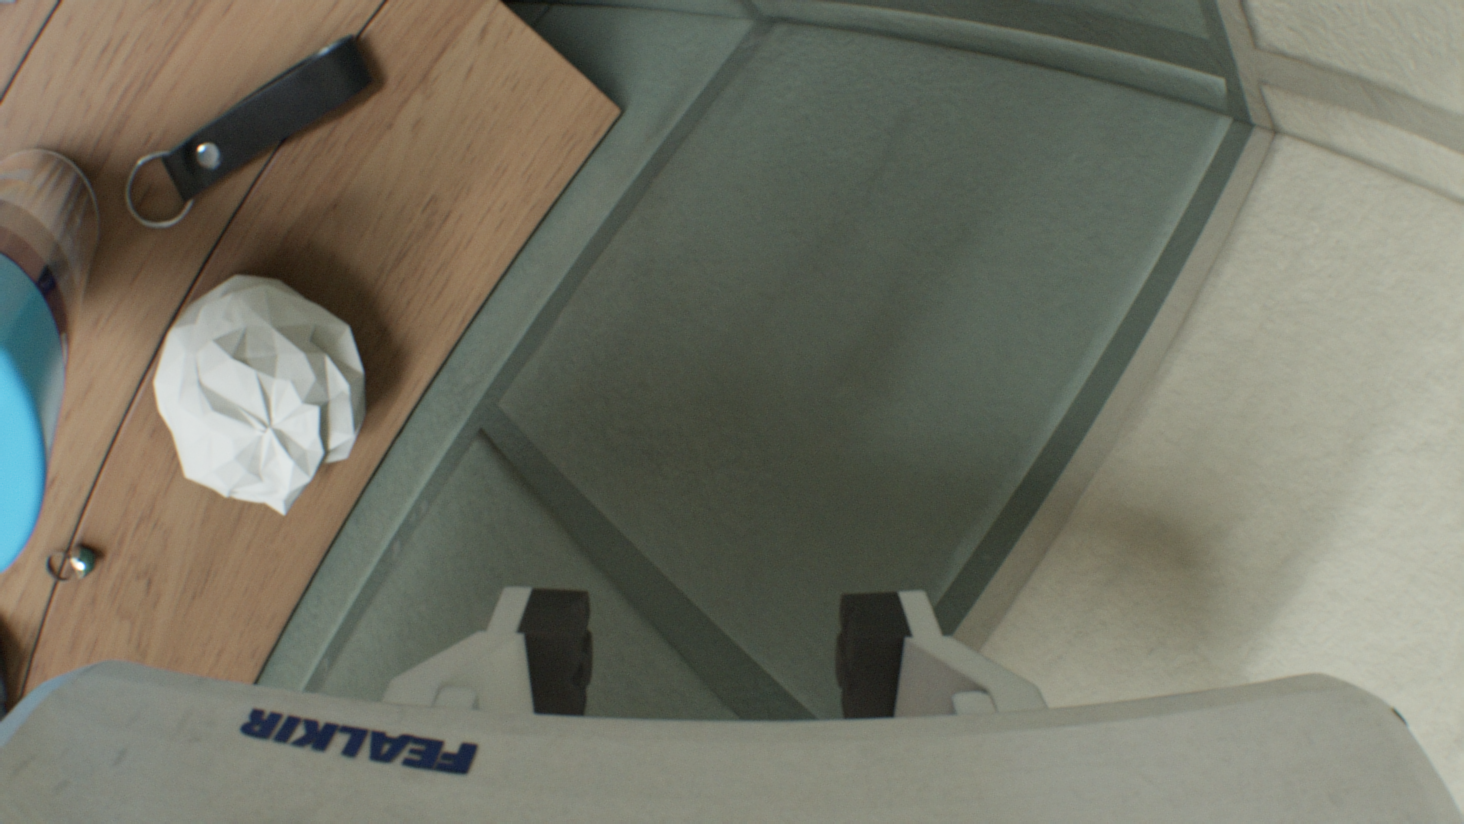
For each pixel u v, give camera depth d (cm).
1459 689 12.5
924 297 25.4
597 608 27.8
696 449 28.2
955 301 24.7
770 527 25.2
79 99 24.7
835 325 27.0
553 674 14.1
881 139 29.2
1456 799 11.5
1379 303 16.8
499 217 37.9
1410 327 16.1
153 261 29.3
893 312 25.8
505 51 34.8
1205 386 19.1
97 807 7.6
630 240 35.3
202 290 31.1
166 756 8.8
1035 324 22.8
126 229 28.0
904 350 25.0
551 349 35.3
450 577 33.0
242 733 9.5
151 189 28.1
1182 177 21.7
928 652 13.5
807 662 22.7
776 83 34.1
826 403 25.9
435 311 37.9
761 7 35.0
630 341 32.5
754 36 36.9
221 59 27.8
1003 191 25.2
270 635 38.6
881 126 29.5
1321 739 9.3
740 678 23.7
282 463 30.6
